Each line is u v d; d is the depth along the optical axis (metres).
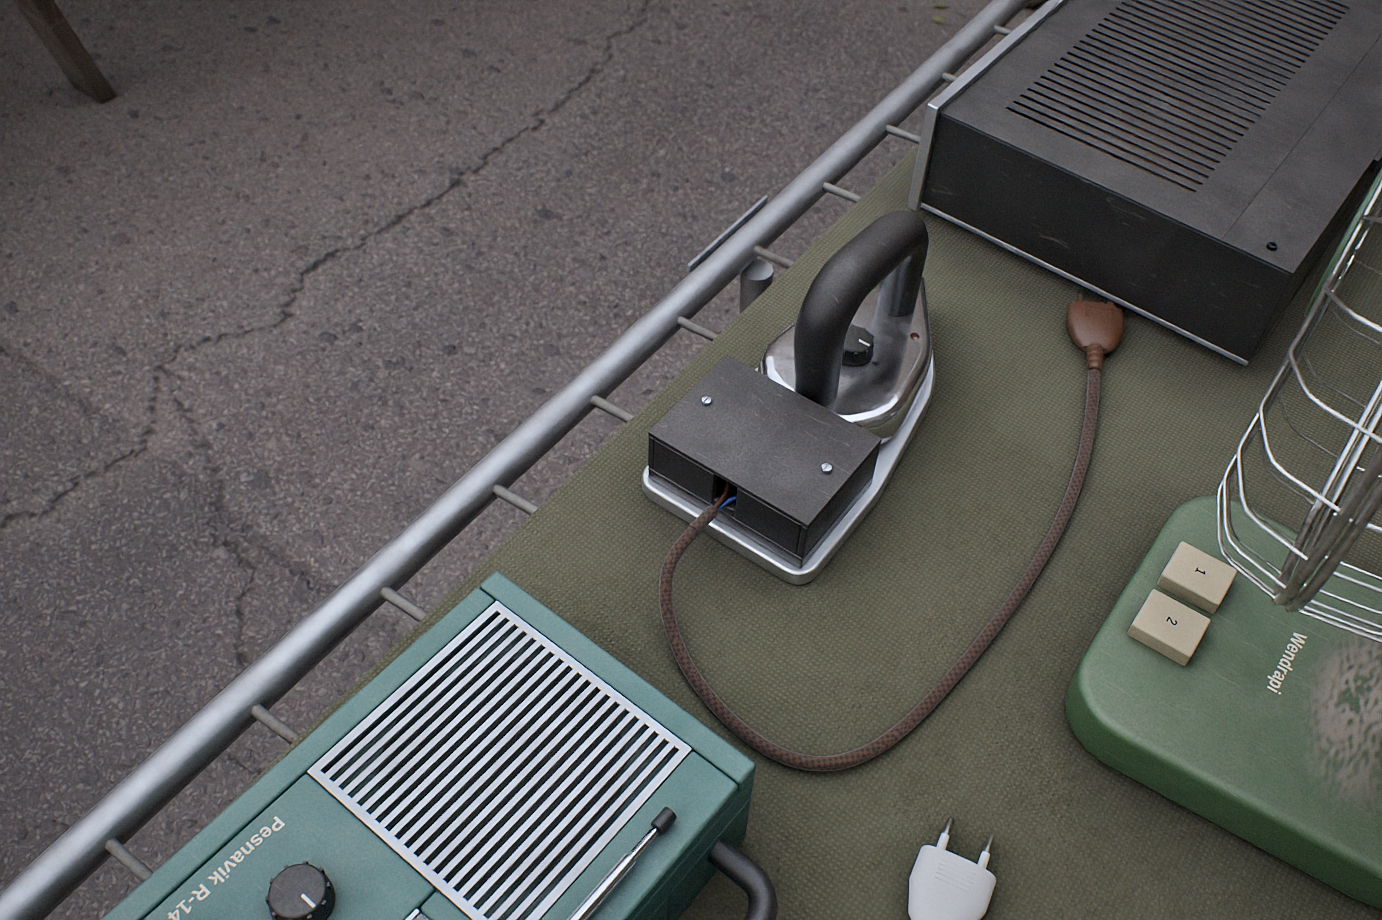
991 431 0.759
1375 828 0.568
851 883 0.580
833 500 0.664
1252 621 0.637
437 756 0.536
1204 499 0.687
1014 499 0.727
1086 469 0.738
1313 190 0.782
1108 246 0.799
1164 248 0.775
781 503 0.655
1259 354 0.811
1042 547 0.698
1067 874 0.586
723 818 0.539
